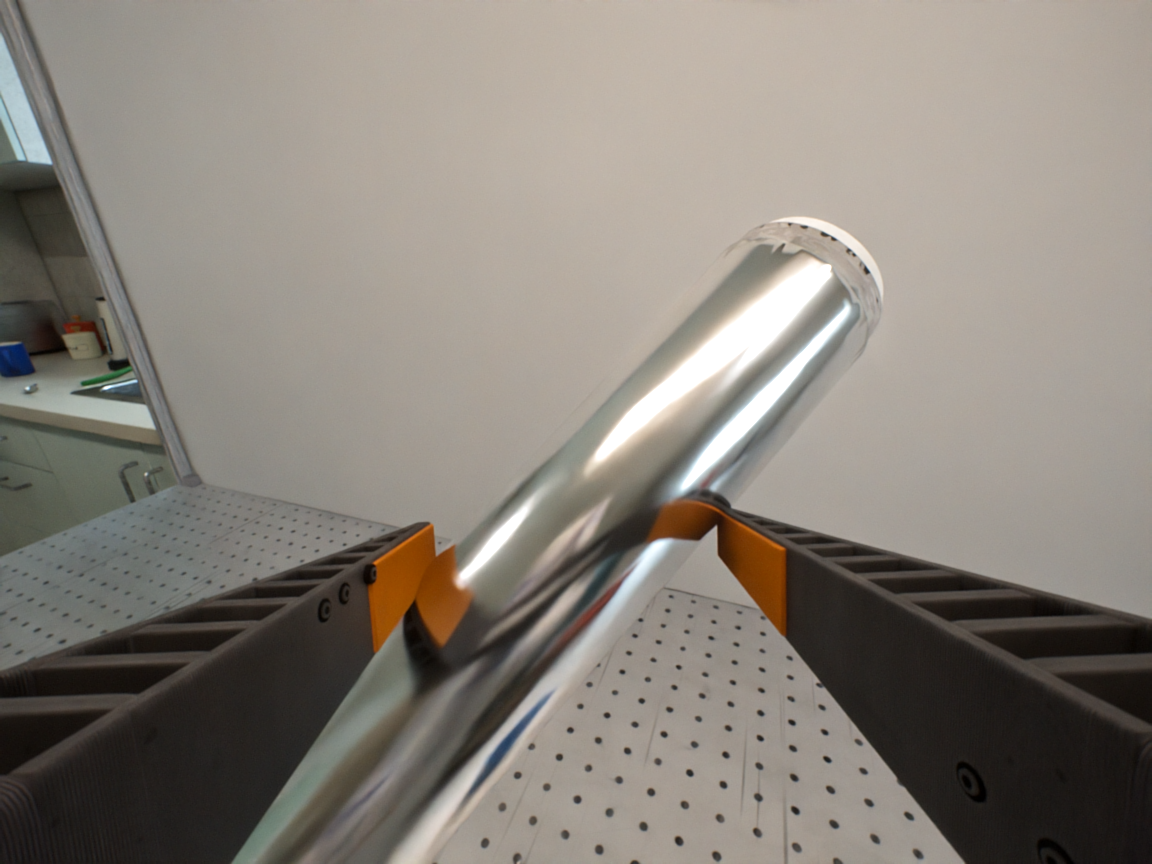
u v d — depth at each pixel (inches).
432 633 4.61
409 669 4.53
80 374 58.41
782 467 18.50
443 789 4.44
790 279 5.18
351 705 4.55
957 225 13.95
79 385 53.35
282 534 27.85
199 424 31.76
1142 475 14.54
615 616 4.85
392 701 4.45
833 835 13.12
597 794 14.25
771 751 15.33
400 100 18.64
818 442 17.66
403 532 5.27
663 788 14.36
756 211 15.66
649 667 18.48
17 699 2.02
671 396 4.97
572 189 17.52
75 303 77.36
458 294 20.90
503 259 19.52
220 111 21.90
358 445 26.85
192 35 20.96
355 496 28.61
